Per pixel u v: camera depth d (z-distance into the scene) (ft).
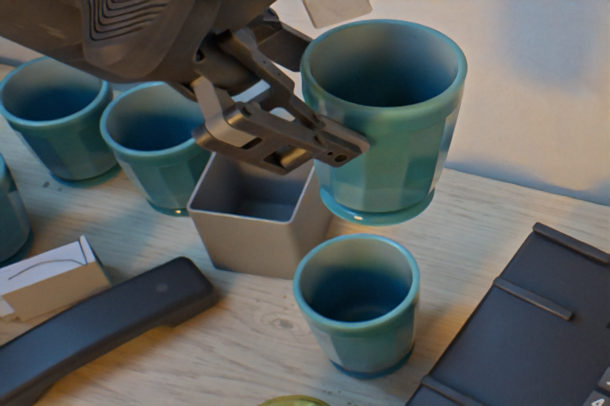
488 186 3.307
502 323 2.816
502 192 3.293
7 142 3.407
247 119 1.681
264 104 1.834
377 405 2.842
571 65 2.911
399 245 2.745
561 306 2.786
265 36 2.057
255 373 2.899
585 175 3.274
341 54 2.135
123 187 3.296
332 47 2.108
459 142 3.328
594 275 2.849
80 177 3.237
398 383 2.883
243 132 1.700
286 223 2.841
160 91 3.114
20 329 2.980
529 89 3.038
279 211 3.227
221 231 2.923
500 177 3.410
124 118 3.098
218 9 1.716
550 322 2.803
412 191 2.142
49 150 3.103
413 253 3.149
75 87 3.251
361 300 2.954
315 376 2.895
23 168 3.341
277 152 1.823
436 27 2.949
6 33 1.575
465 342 2.804
